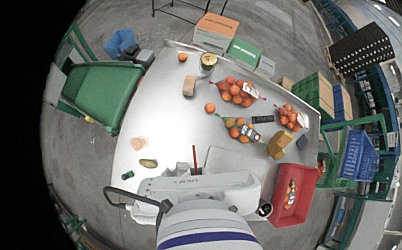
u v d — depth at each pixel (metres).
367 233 1.050
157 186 0.146
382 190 1.917
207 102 0.639
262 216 0.583
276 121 0.807
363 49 1.916
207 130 0.621
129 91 0.450
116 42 0.685
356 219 1.520
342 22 4.411
